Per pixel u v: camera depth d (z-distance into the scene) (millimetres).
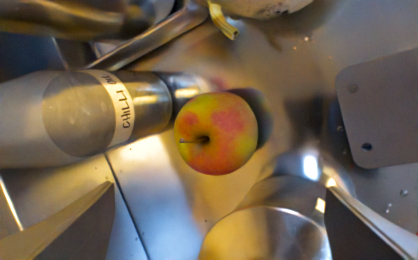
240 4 173
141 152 307
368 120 225
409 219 238
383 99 220
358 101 225
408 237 77
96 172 304
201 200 294
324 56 238
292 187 234
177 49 277
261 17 186
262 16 184
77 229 84
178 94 284
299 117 252
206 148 227
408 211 237
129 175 316
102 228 100
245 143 222
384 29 223
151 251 322
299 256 185
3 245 70
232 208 284
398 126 220
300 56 244
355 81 224
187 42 273
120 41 260
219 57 265
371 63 219
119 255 295
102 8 203
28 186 245
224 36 261
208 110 220
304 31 240
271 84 255
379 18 223
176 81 282
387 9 221
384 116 222
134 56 276
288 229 187
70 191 274
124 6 217
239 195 280
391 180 238
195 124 223
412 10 216
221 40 262
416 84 212
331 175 251
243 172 275
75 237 83
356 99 225
